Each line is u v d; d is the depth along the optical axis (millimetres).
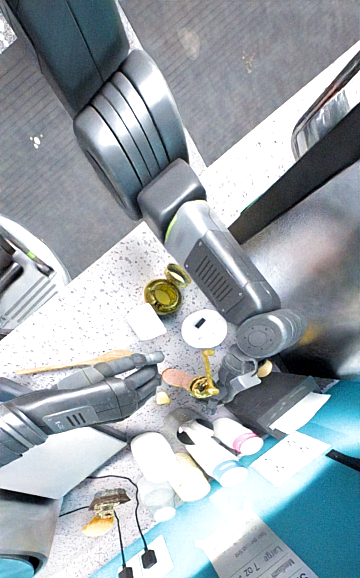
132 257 351
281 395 462
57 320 355
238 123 933
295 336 244
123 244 338
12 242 646
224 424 566
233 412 570
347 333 324
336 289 271
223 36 799
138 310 320
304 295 310
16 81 690
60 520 578
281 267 292
